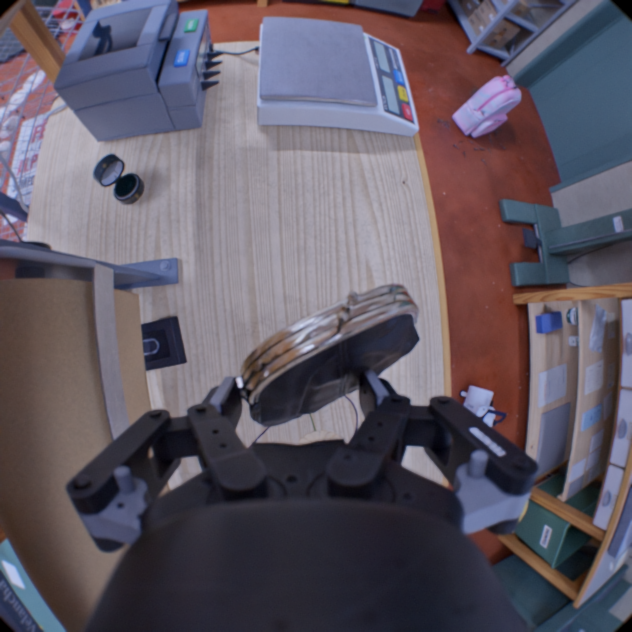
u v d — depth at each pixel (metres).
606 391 1.219
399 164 0.520
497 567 1.425
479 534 1.581
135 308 0.350
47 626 0.345
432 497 0.064
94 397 0.231
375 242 0.509
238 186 0.471
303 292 0.487
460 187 1.553
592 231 1.240
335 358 0.133
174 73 0.322
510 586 1.210
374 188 0.510
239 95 0.470
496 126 1.484
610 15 0.640
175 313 0.453
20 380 0.167
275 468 0.081
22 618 0.096
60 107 0.394
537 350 1.477
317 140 0.494
